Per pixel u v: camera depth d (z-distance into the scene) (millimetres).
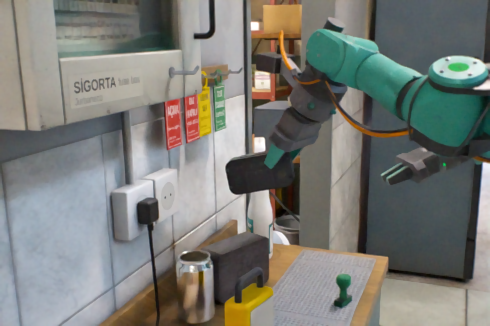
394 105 839
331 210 2566
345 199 2867
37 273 777
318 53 965
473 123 794
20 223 739
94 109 651
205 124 1181
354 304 1074
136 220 945
